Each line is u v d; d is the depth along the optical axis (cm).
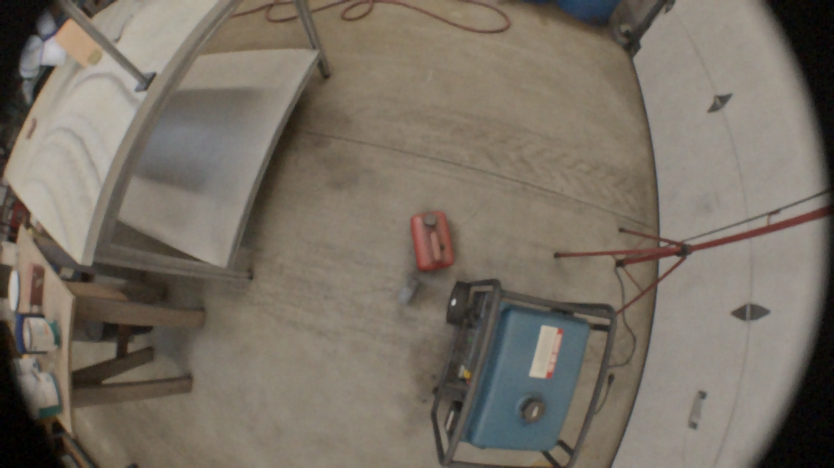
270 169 128.5
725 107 68.7
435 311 111.8
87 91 47.0
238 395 101.3
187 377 100.3
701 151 87.8
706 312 71.8
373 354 107.6
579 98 139.2
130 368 83.3
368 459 95.1
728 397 44.9
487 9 159.8
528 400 61.7
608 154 129.8
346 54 147.1
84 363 97.2
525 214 121.5
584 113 136.4
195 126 110.3
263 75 116.3
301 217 122.1
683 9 83.7
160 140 109.6
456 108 135.6
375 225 120.9
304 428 98.5
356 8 160.4
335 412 100.9
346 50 148.1
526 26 155.6
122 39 52.9
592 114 136.4
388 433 98.6
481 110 135.4
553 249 117.4
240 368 104.8
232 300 112.7
